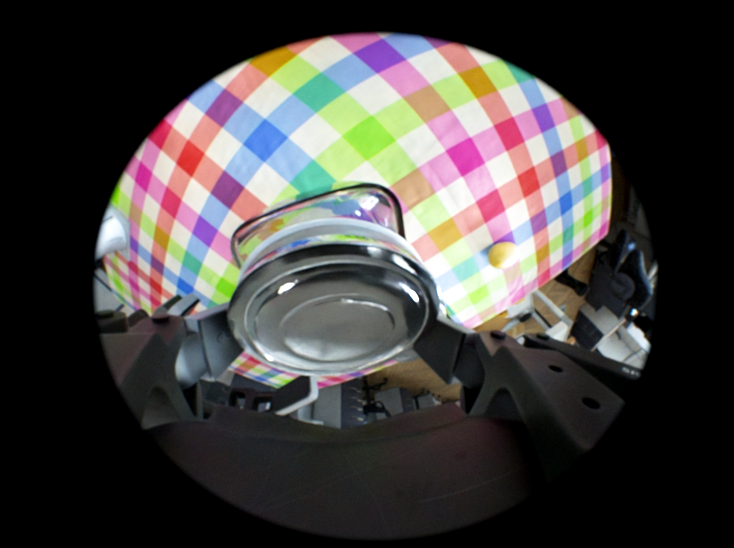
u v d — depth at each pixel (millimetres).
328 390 2105
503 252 331
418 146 233
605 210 284
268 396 103
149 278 320
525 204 302
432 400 3490
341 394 1919
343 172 257
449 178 272
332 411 1800
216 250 315
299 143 212
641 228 618
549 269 440
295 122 186
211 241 299
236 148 193
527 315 848
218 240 301
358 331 57
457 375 51
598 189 243
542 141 197
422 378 2803
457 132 212
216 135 164
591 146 166
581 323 2114
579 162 207
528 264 419
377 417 2706
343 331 55
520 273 440
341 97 166
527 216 321
